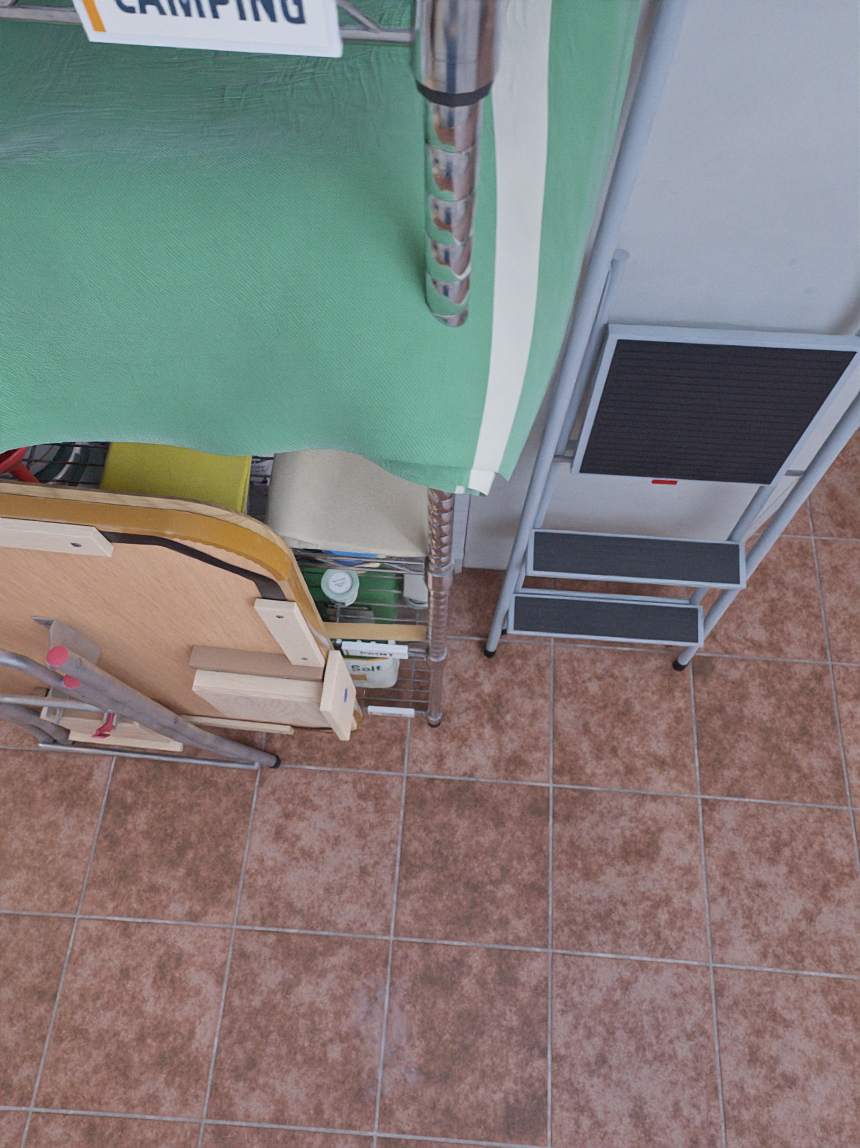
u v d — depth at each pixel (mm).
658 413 997
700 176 770
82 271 423
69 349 464
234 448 469
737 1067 1435
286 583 666
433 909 1533
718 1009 1470
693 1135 1395
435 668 1146
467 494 1454
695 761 1648
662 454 1064
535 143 475
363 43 291
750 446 1038
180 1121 1400
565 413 1005
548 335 503
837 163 747
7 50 476
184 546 610
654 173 770
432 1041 1447
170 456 814
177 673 1084
